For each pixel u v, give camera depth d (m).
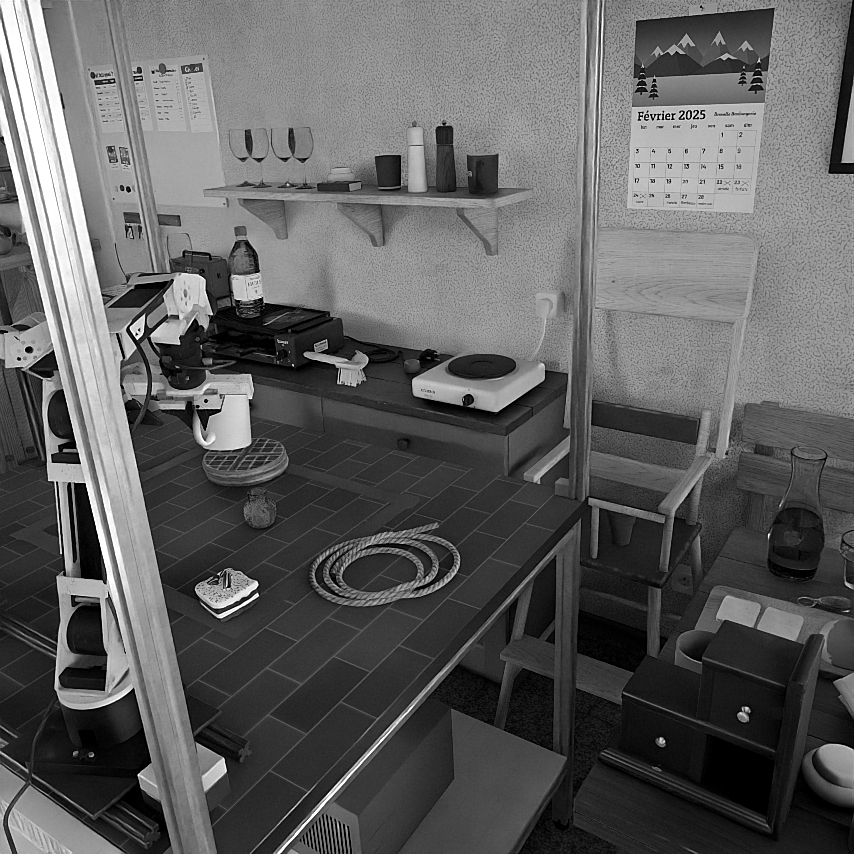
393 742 1.555
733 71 1.749
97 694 0.917
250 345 2.451
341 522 1.490
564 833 1.842
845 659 1.217
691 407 2.073
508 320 2.292
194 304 1.123
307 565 1.358
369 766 1.502
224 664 1.129
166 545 1.442
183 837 0.760
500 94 2.070
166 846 0.857
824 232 1.761
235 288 2.473
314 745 0.980
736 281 1.830
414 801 1.573
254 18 2.425
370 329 2.595
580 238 1.340
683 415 1.958
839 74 1.645
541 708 2.215
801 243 1.794
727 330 1.953
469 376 2.033
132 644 0.685
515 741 1.805
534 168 2.088
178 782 0.735
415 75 2.188
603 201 2.015
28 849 1.600
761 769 1.020
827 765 0.987
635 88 1.876
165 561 1.392
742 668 0.926
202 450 1.829
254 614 1.235
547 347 2.251
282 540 1.439
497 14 2.002
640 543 1.938
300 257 2.657
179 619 1.233
